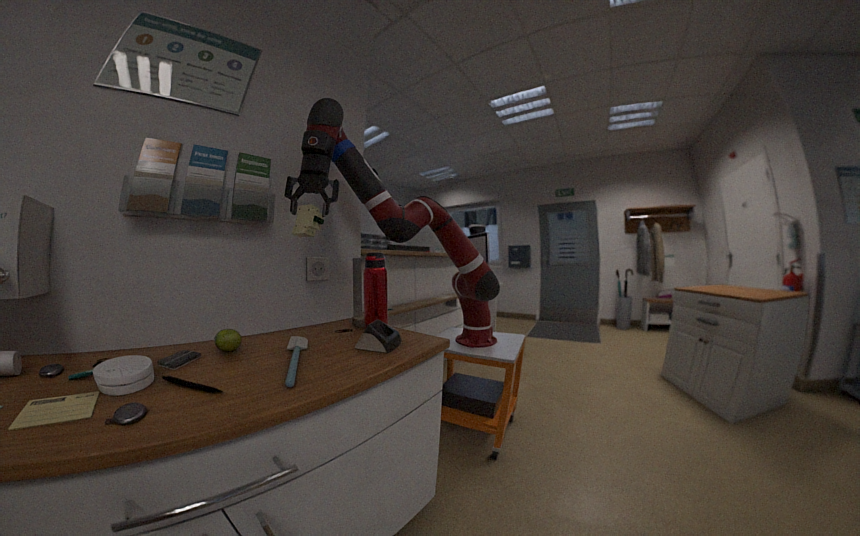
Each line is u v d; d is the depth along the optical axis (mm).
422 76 1620
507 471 729
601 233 2779
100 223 280
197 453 168
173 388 241
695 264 1857
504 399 830
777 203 552
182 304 436
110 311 293
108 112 248
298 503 249
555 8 780
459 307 2281
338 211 822
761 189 700
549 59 1237
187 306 446
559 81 1457
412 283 1721
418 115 2232
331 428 329
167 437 145
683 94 1035
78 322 228
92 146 238
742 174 902
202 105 433
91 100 204
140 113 314
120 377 178
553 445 834
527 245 3439
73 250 229
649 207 2124
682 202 1960
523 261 3479
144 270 367
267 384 324
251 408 249
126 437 114
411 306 1528
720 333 681
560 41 1035
